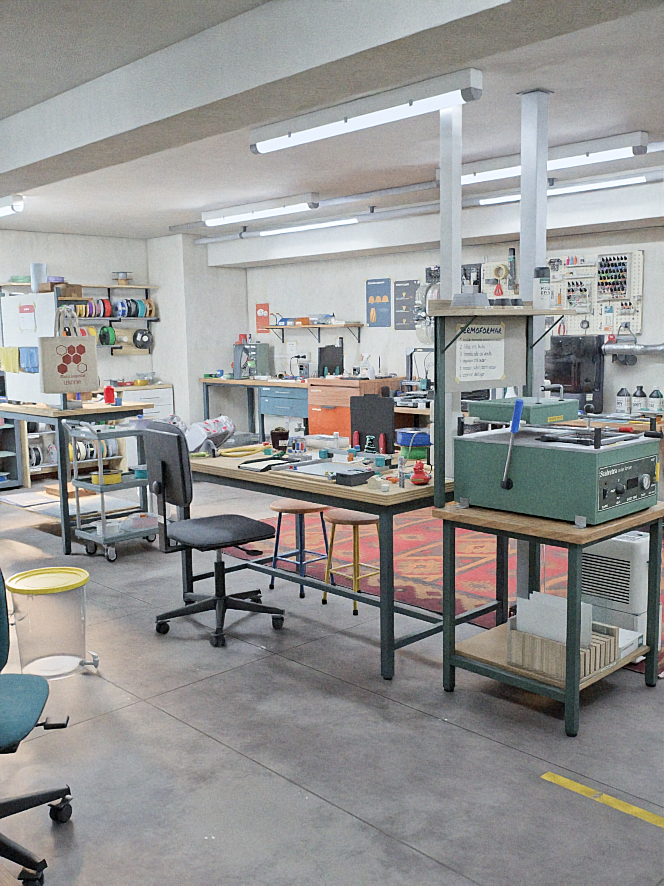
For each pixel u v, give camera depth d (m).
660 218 5.358
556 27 2.118
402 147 4.565
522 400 2.930
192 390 8.593
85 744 2.903
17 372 5.526
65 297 5.220
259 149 4.082
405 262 7.383
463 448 3.188
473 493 3.177
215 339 8.733
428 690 3.284
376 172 5.284
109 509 5.651
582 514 2.861
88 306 8.182
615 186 5.447
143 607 4.337
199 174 5.243
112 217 7.123
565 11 2.011
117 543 5.665
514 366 3.467
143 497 5.733
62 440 5.302
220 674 3.474
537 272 3.428
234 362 8.192
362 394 6.961
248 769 2.718
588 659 2.961
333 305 8.067
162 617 3.933
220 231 8.266
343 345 7.771
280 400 7.792
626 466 2.946
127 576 4.894
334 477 3.478
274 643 3.806
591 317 6.165
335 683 3.365
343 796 2.551
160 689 3.338
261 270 8.761
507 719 3.030
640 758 2.742
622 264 5.892
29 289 8.007
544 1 1.946
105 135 3.228
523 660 3.058
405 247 6.973
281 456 4.118
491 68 3.194
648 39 2.900
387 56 2.320
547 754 2.778
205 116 2.932
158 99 2.957
